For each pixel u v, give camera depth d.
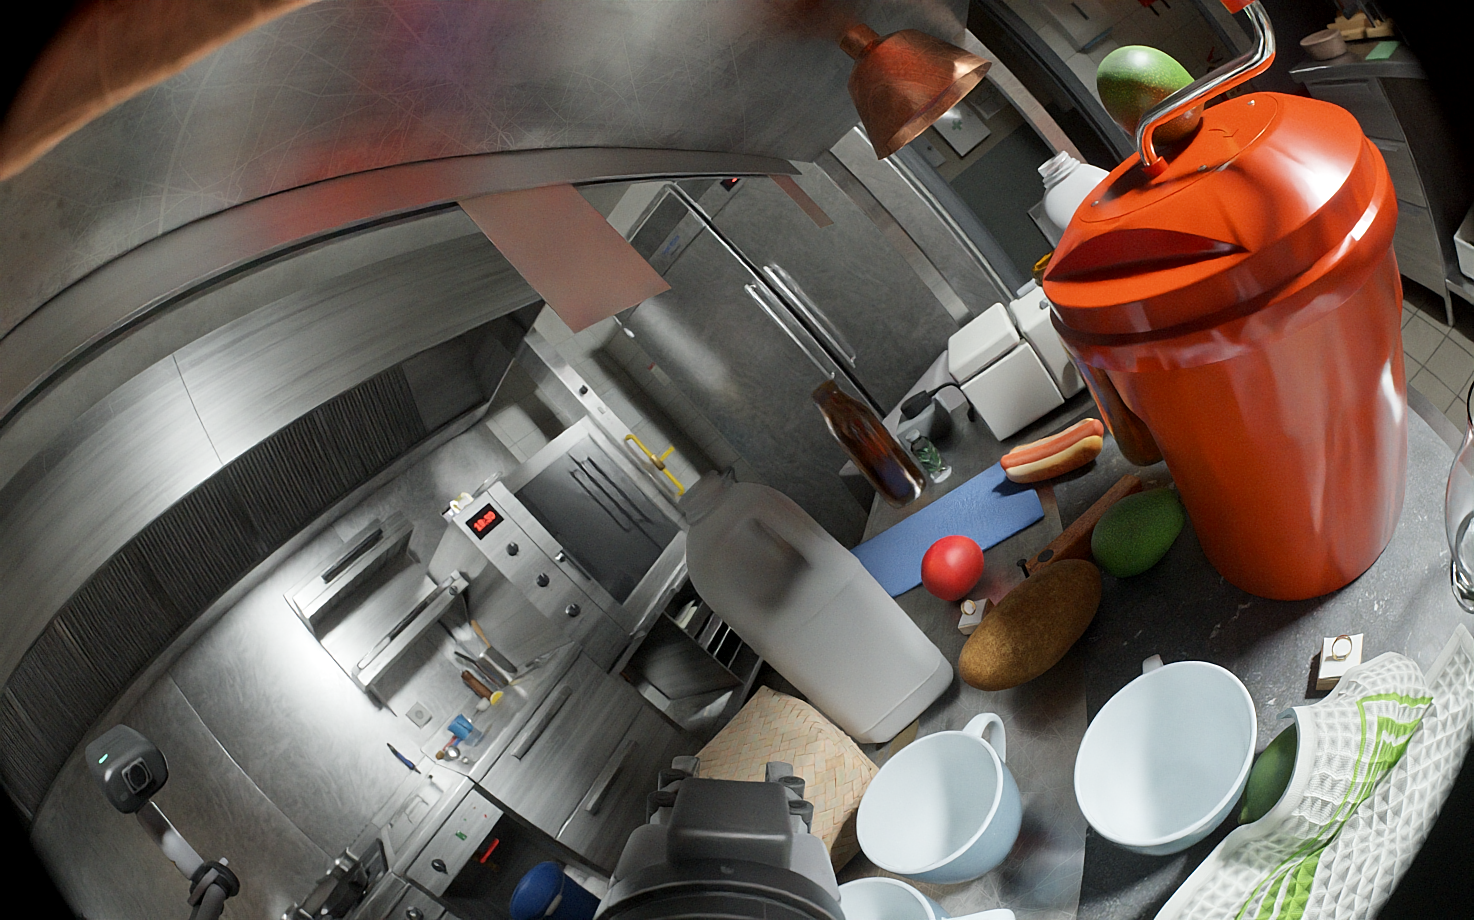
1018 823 0.179
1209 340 0.118
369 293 1.348
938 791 0.243
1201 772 0.131
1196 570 0.232
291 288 1.201
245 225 0.097
